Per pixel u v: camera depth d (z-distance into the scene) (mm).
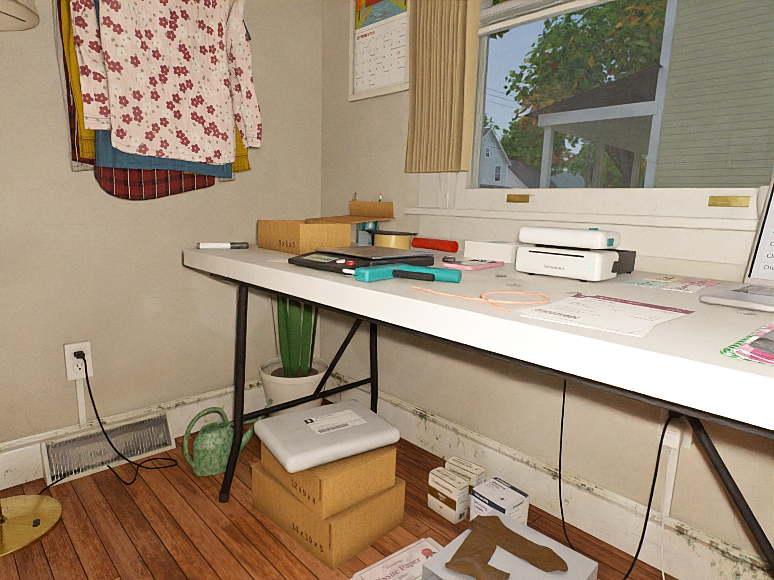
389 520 1300
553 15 1251
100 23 1164
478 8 1363
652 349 479
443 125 1460
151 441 1673
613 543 1283
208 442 1534
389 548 1248
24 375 1450
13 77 1327
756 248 868
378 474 1254
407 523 1348
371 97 1784
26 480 1482
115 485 1481
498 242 1280
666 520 1181
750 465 1057
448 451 1677
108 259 1557
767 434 457
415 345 1763
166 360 1737
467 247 1304
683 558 1161
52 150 1412
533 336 562
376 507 1250
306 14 1906
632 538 1245
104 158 1258
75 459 1531
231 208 1816
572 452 1358
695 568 1144
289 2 1849
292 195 1989
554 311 635
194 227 1732
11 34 1310
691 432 1105
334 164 1995
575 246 924
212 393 1865
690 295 809
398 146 1723
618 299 738
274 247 1322
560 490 1350
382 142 1779
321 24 1959
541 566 1020
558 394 1371
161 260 1671
